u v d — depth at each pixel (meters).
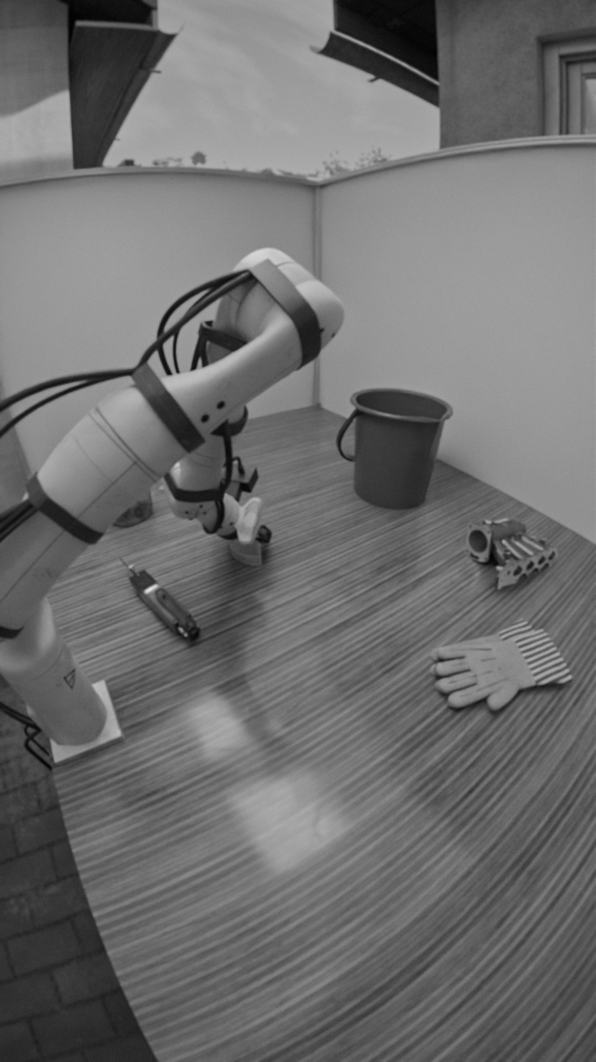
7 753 1.175
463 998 0.208
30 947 0.632
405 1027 0.193
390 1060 0.164
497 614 0.678
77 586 0.774
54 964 0.607
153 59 0.856
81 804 0.411
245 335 0.339
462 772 0.441
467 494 1.059
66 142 0.923
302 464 1.229
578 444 0.811
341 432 0.958
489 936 0.261
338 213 1.182
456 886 0.318
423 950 0.263
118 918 0.296
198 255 1.150
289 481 1.135
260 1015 0.216
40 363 1.065
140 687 0.576
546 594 0.710
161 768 0.466
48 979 0.565
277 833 0.395
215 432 0.442
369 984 0.239
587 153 0.469
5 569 0.291
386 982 0.239
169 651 0.638
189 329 1.282
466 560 0.816
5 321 0.936
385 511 0.990
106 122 1.297
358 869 0.352
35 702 0.396
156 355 1.270
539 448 0.917
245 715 0.539
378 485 0.970
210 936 0.290
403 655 0.618
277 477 1.158
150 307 1.168
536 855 0.327
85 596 0.749
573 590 0.712
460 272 0.911
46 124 0.842
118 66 0.835
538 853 0.328
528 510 0.983
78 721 0.447
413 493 0.967
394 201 0.971
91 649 0.637
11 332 0.964
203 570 0.815
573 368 0.753
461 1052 0.157
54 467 0.293
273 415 1.647
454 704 0.515
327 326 0.318
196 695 0.567
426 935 0.277
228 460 0.437
